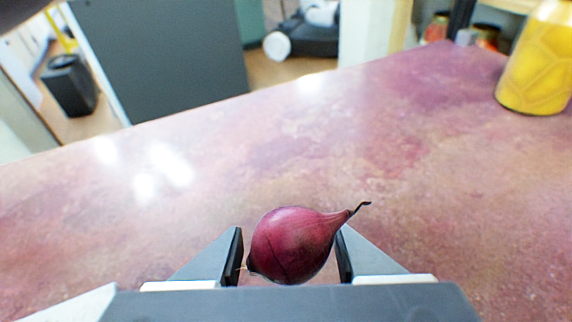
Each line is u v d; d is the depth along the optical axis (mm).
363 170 383
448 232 308
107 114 1936
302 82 567
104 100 2079
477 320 57
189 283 90
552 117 432
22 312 281
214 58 1138
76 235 342
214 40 1100
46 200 388
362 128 448
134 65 994
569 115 432
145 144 461
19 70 1781
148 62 1013
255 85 2067
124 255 318
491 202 331
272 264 98
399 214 329
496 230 305
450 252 292
